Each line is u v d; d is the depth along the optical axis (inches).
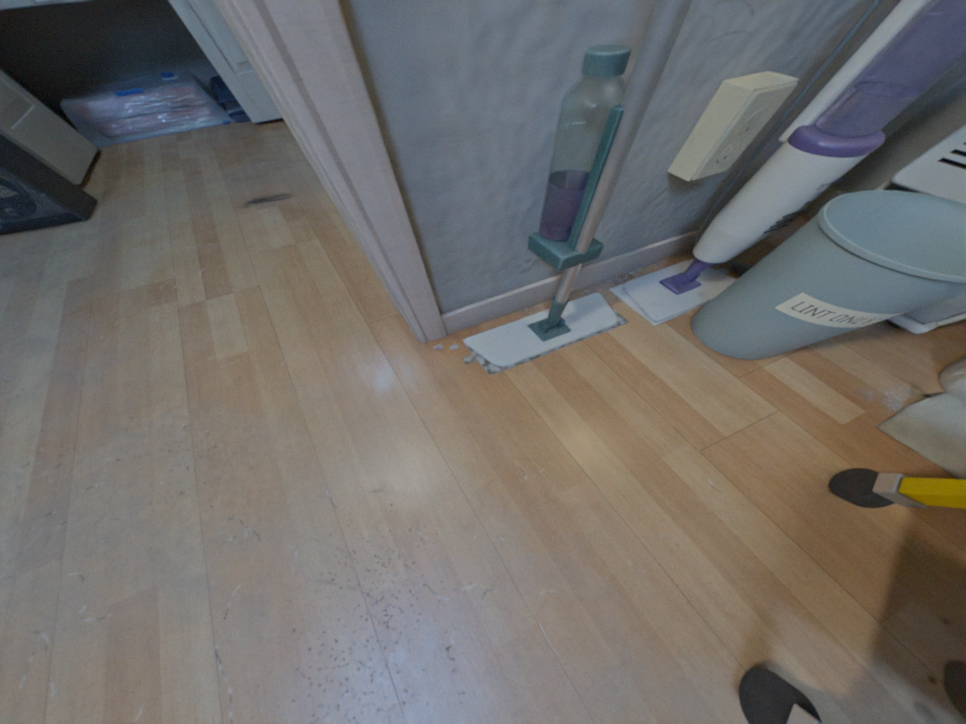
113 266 31.24
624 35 10.27
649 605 15.16
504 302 23.78
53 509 18.48
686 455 19.11
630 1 9.46
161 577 16.42
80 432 21.21
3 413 22.22
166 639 15.00
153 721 13.49
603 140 10.37
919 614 14.67
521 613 15.14
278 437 20.57
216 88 51.69
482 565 16.28
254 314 26.92
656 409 20.86
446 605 15.40
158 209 37.05
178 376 23.54
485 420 20.80
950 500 13.20
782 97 13.77
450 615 15.18
